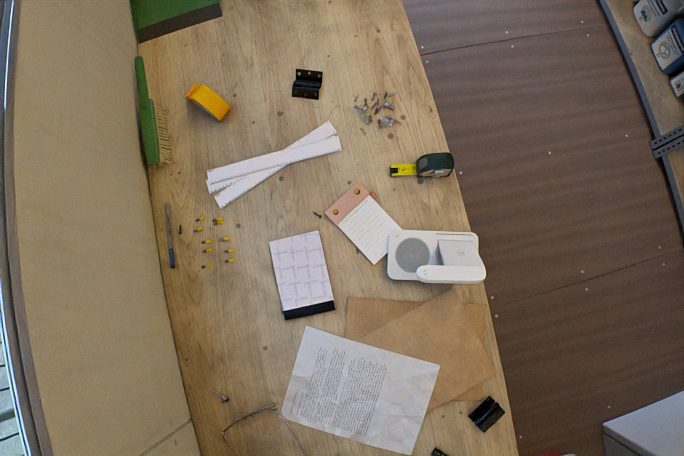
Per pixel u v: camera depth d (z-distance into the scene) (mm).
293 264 912
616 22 1779
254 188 951
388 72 968
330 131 953
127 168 886
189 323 919
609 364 1668
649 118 1740
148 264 894
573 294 1724
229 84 991
